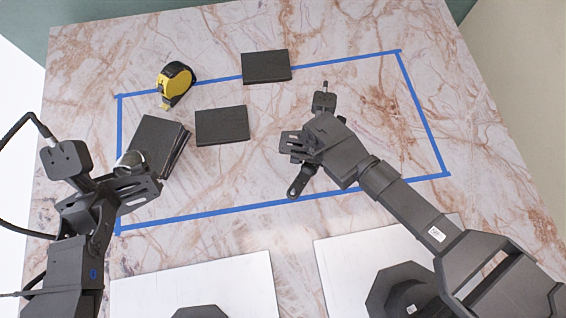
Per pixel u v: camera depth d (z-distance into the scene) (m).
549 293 0.294
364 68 0.924
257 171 0.807
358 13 1.001
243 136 0.824
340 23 0.986
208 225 0.757
